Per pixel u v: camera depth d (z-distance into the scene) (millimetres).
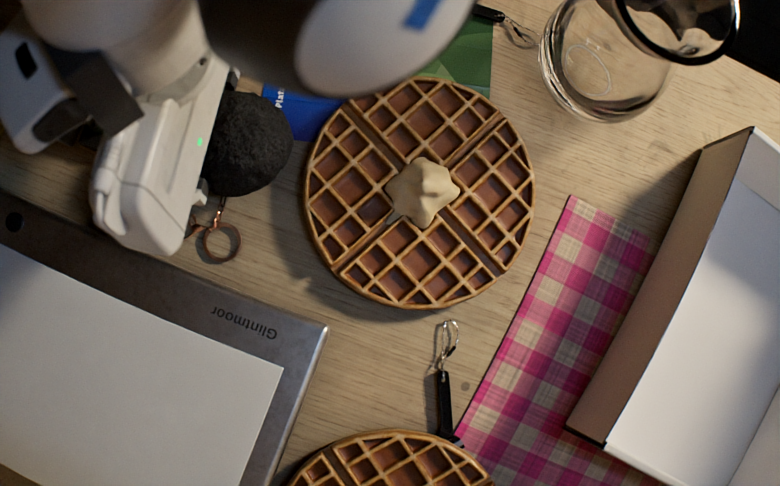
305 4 177
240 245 488
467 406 466
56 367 448
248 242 492
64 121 308
